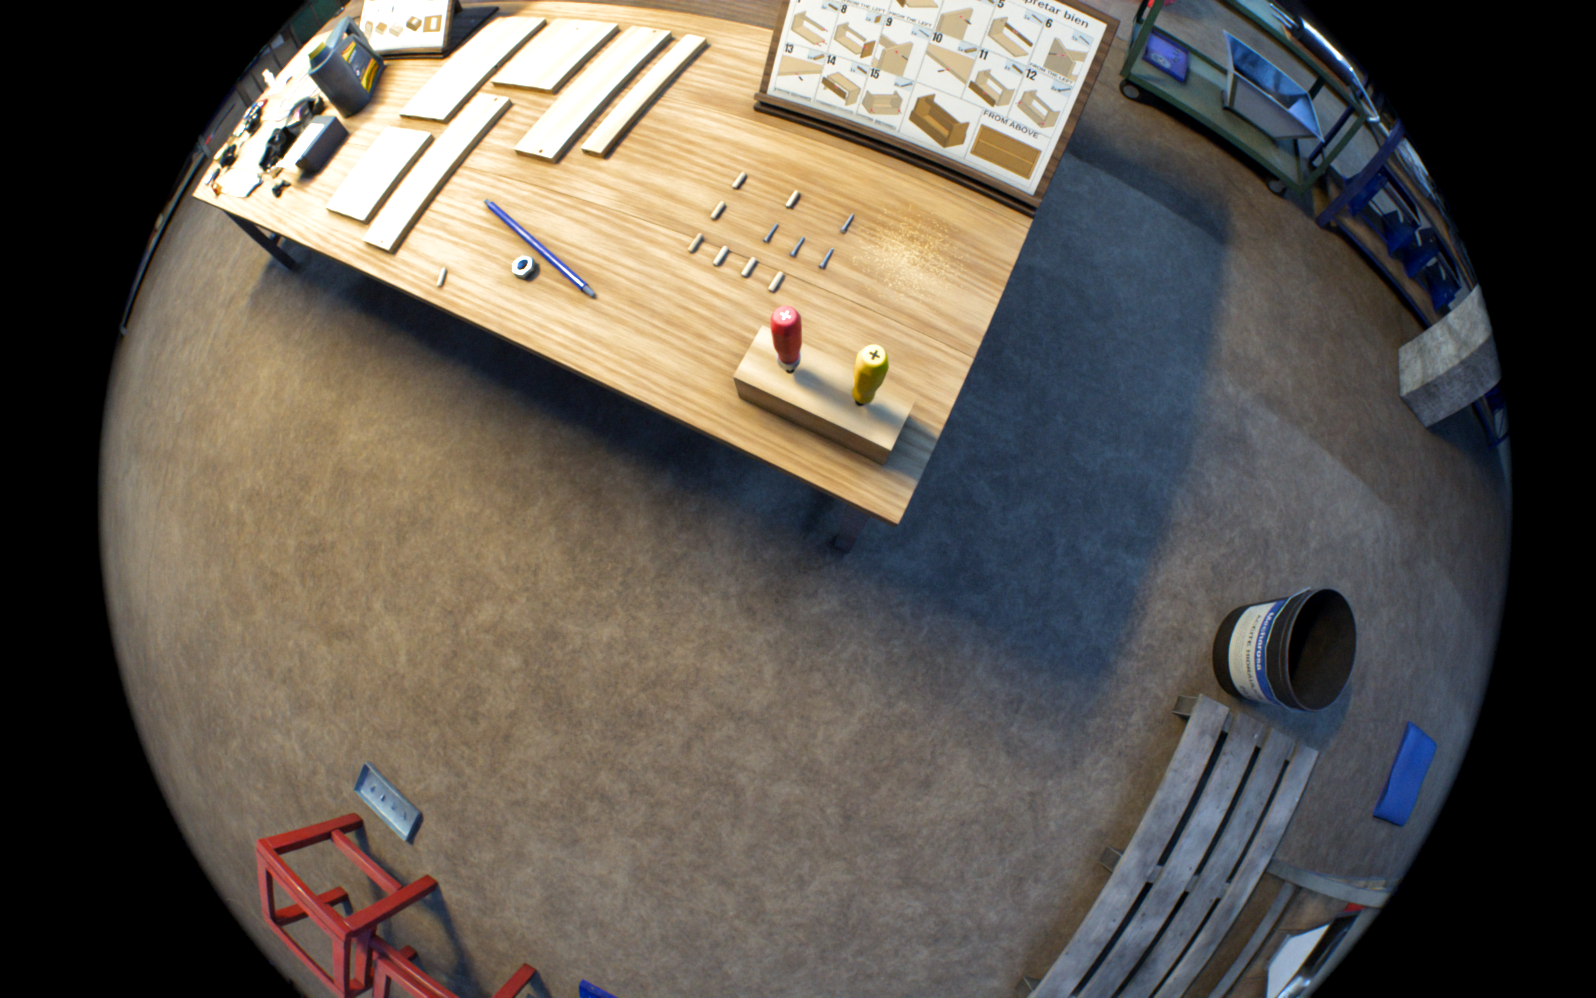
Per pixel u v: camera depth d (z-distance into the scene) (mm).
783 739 1453
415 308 1675
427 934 1321
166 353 1716
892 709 1465
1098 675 1471
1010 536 1537
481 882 1368
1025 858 1386
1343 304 1683
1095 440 1581
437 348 1647
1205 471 1565
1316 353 1640
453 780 1424
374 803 1400
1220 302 1665
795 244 827
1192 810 1391
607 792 1427
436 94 898
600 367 796
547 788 1427
